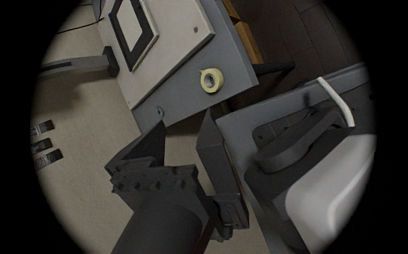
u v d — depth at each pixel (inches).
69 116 21.92
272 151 3.80
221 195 4.96
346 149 2.33
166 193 4.05
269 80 40.35
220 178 4.65
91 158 22.86
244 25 36.40
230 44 12.30
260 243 24.66
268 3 33.56
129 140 27.72
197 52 14.67
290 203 2.32
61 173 19.49
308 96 6.78
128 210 24.59
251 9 36.59
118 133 26.68
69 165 20.51
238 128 9.93
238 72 12.72
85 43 25.59
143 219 3.73
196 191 3.87
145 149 6.37
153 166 4.53
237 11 38.99
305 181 2.36
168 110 20.96
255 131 8.76
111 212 22.76
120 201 24.15
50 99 20.33
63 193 18.97
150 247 3.13
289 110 7.56
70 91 22.66
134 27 17.66
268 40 36.94
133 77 22.52
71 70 20.01
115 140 26.06
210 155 4.25
